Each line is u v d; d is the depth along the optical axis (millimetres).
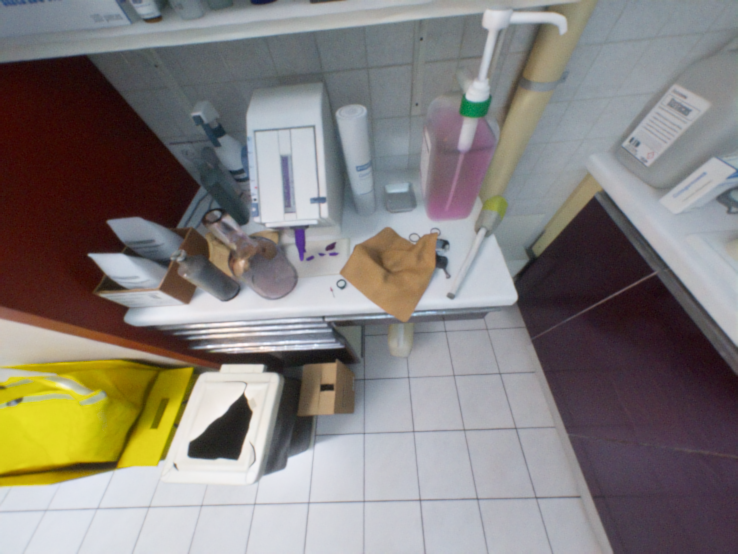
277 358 1013
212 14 361
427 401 1158
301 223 465
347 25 339
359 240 608
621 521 730
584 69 548
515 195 864
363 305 511
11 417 636
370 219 646
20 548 979
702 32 502
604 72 554
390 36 489
